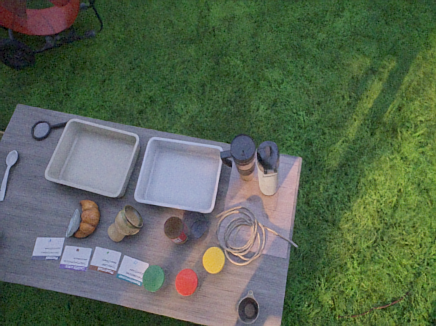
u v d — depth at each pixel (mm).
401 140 2026
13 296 1738
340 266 1776
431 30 2303
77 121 1148
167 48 2262
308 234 1845
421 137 2013
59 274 1035
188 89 2136
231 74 2153
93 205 1067
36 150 1173
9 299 1720
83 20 2322
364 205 1892
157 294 1016
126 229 1005
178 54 2248
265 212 1098
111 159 1157
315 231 1826
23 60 2146
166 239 1070
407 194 1920
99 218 1093
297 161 1157
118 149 1170
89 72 2171
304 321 1669
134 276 1032
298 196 1904
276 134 2044
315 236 1814
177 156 1161
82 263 1045
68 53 2207
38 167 1152
